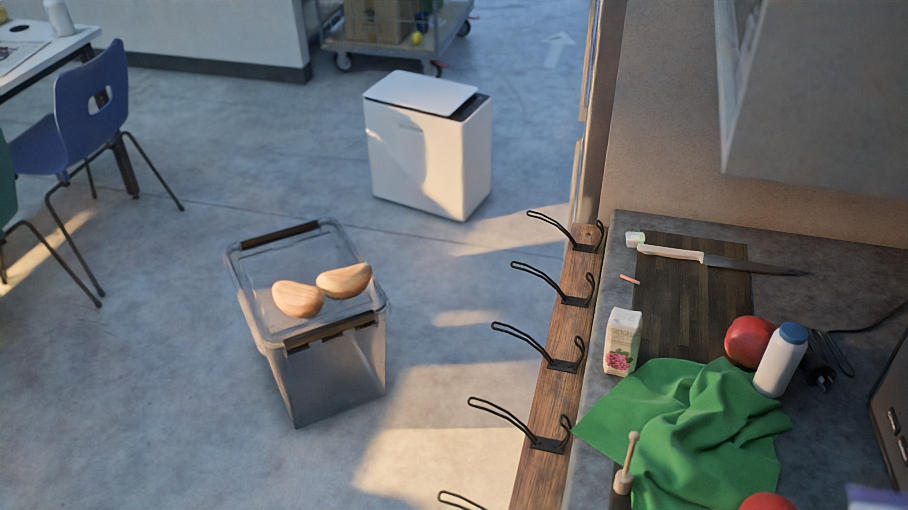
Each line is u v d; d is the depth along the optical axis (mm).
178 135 3452
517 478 937
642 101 1200
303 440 2034
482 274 2590
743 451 894
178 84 3904
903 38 513
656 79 1170
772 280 1174
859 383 999
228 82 3908
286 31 3687
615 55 1210
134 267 2664
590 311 1183
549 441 979
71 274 2392
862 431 934
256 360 2281
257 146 3351
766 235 1270
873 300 1131
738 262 1196
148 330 2398
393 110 2670
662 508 849
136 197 3021
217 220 2889
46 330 2407
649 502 851
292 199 2996
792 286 1162
